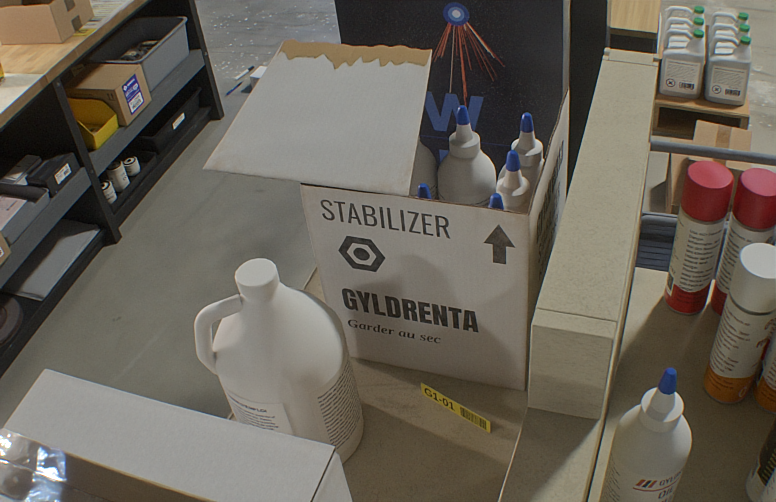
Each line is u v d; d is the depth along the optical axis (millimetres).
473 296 945
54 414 546
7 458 519
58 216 2658
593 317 635
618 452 760
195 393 2411
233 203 3099
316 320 877
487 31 1151
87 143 2818
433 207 872
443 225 885
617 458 765
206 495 485
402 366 1094
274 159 940
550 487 650
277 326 846
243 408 890
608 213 725
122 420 537
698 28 2947
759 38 3647
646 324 1097
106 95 2842
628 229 706
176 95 3514
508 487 656
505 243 869
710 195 945
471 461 972
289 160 934
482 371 1040
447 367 1060
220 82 3850
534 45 1139
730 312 885
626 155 787
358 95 959
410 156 897
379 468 981
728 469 904
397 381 1081
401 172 889
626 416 769
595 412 686
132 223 3089
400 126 922
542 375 676
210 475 496
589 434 684
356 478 974
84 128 2766
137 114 2968
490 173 1086
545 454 675
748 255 847
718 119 3154
